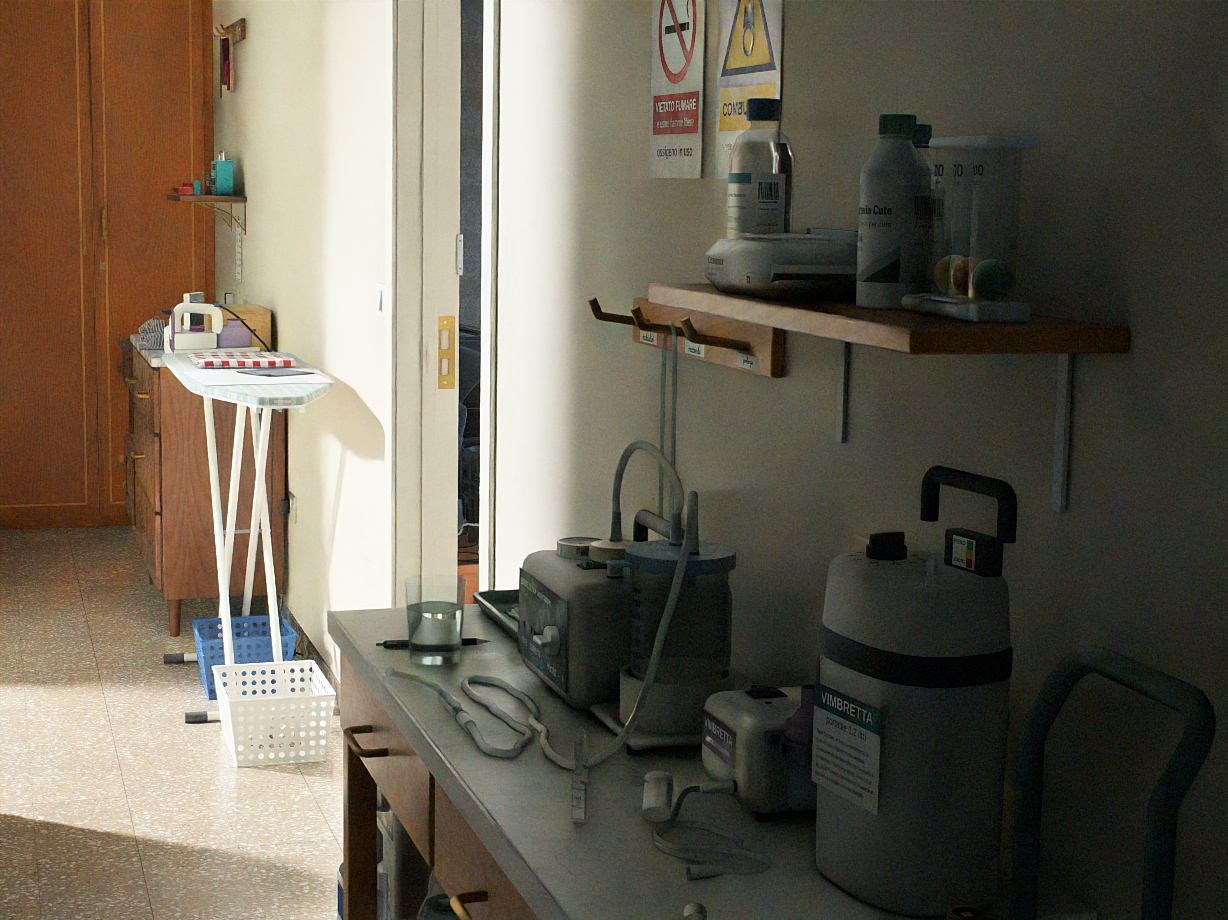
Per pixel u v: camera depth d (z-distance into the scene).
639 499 2.699
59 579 6.688
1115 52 1.536
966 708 1.535
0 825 4.166
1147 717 1.517
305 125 5.433
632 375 2.715
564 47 2.992
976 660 1.531
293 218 5.690
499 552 3.459
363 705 2.426
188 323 5.855
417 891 2.752
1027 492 1.684
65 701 5.150
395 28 4.195
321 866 3.954
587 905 1.575
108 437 7.619
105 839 4.091
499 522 3.453
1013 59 1.689
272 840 4.103
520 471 3.306
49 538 7.431
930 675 1.523
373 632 2.505
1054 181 1.629
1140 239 1.509
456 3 4.222
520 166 3.257
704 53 2.408
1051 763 1.657
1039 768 1.433
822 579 2.108
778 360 2.191
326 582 5.286
